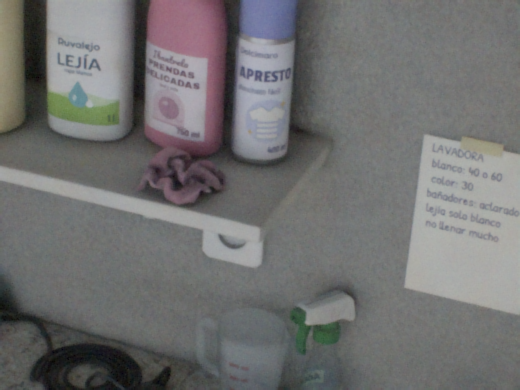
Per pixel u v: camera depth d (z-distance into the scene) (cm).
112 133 146.6
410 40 143.4
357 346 163.7
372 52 145.7
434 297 156.4
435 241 152.8
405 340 160.6
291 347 167.6
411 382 163.0
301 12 146.8
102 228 170.6
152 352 176.6
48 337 176.2
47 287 178.7
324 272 160.7
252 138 142.6
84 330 179.6
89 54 141.9
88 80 143.4
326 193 155.8
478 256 151.5
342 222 156.7
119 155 144.4
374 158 151.4
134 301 173.9
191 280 168.9
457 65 142.6
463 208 149.5
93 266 174.0
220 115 144.1
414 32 142.8
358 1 143.7
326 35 146.9
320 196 156.3
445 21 140.9
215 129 144.1
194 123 142.8
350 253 158.2
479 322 155.6
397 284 157.6
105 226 170.3
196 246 166.2
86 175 139.4
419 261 154.7
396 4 142.2
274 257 162.5
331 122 151.4
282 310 165.6
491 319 154.8
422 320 158.4
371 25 144.3
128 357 173.7
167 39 140.0
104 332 178.3
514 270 150.5
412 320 159.0
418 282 156.0
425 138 147.5
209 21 137.5
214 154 146.1
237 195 137.3
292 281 163.1
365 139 150.8
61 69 143.9
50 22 142.4
